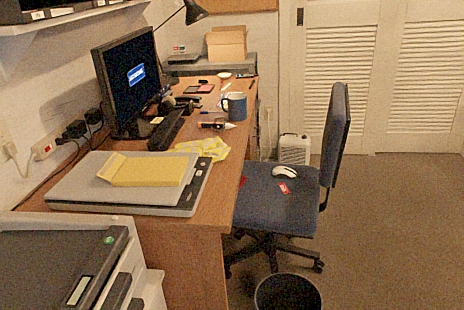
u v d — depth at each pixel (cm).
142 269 78.8
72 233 75.7
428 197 196.0
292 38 212.4
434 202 191.6
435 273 148.8
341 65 217.3
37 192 99.0
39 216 78.6
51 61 110.3
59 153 115.0
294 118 238.9
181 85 183.7
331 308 137.9
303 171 150.6
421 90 219.7
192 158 99.7
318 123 238.2
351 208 193.0
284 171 146.0
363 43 207.8
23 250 72.8
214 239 83.6
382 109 229.2
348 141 240.8
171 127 121.0
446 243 163.7
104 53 102.1
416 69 213.4
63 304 56.7
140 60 126.8
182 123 135.9
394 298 139.5
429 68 212.1
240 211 129.2
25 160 99.3
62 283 62.6
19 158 97.0
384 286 145.1
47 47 108.3
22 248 73.4
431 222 177.4
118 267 67.0
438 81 215.2
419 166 225.6
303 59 217.7
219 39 193.3
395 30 203.9
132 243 73.2
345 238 172.4
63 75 116.6
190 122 136.6
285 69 219.2
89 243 71.8
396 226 176.9
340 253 163.7
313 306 116.6
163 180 87.2
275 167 150.4
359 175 221.9
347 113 103.7
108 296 61.4
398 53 210.0
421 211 185.7
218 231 80.7
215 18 211.4
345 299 141.1
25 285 63.5
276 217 124.4
